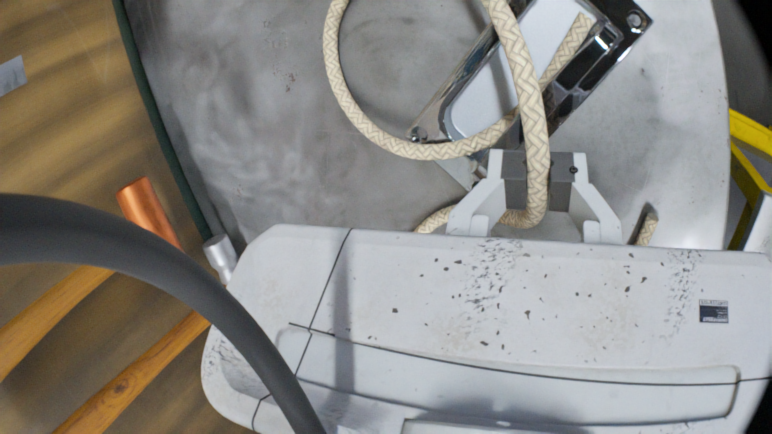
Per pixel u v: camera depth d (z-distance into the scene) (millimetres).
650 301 86
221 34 271
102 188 293
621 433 70
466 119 220
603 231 111
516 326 98
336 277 125
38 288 233
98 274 244
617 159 187
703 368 70
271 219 349
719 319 72
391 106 241
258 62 270
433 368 101
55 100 246
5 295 204
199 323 319
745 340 64
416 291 114
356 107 241
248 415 96
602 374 83
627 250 98
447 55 208
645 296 87
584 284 97
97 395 230
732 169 309
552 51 175
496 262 110
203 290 55
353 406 97
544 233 234
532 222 169
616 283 93
